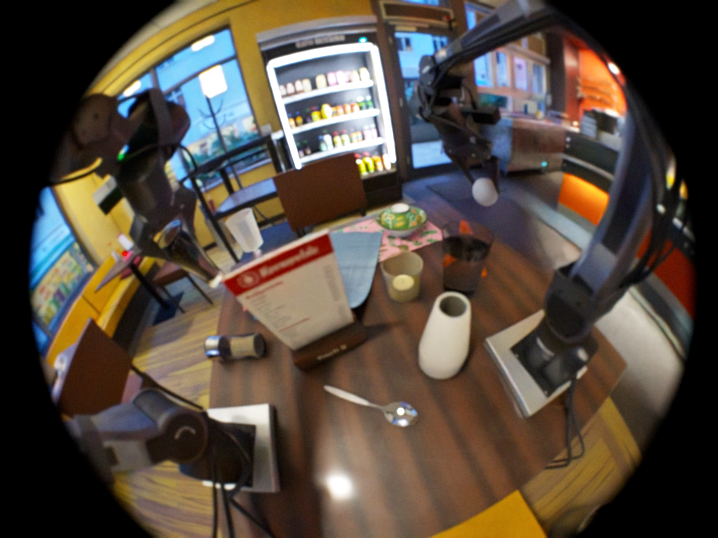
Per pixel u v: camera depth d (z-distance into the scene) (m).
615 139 0.772
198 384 1.088
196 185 1.148
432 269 0.432
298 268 0.199
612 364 0.186
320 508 0.165
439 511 0.144
